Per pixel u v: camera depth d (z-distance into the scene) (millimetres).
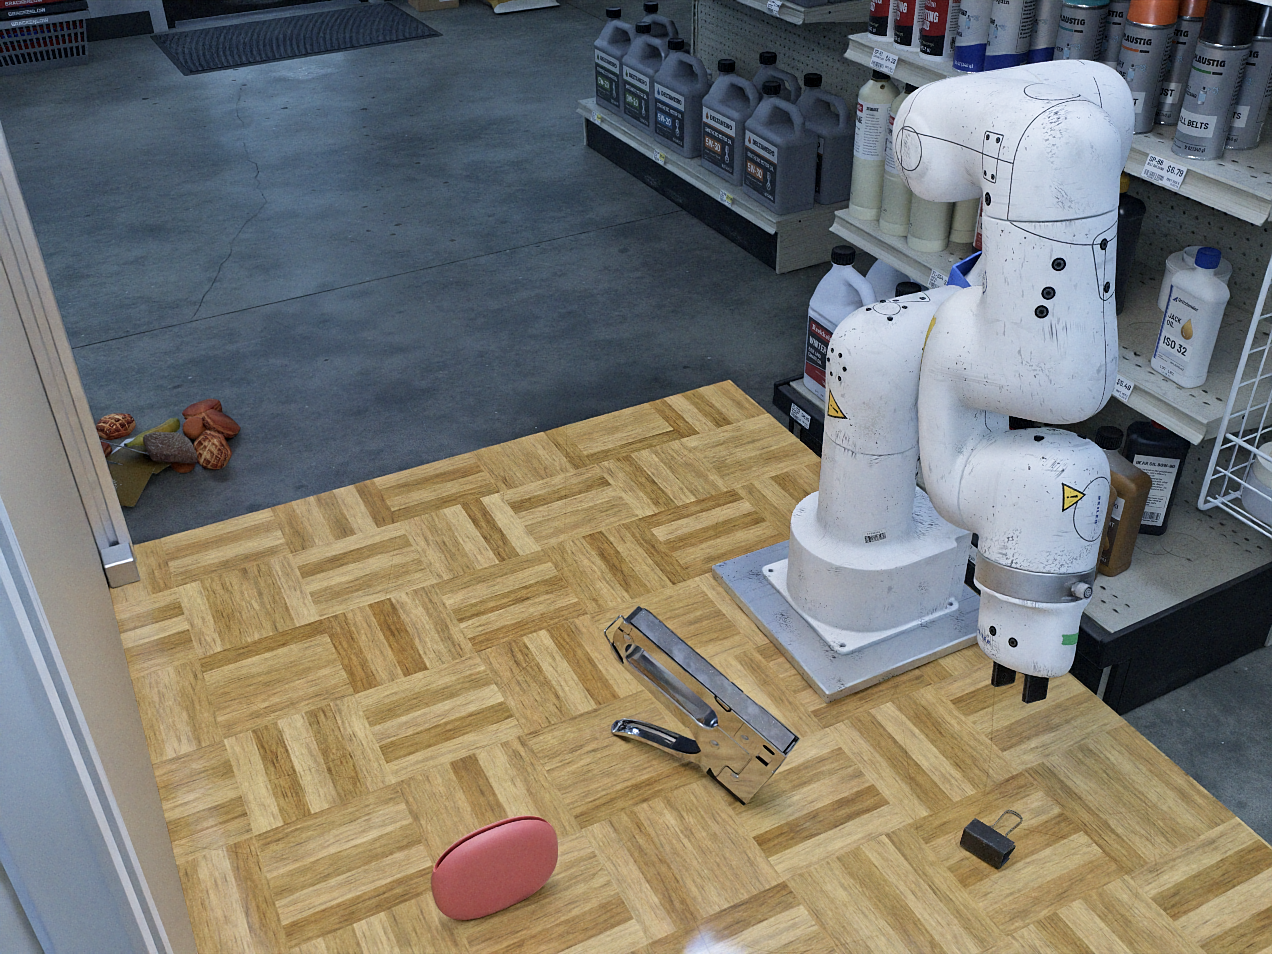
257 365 3041
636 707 1008
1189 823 902
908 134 795
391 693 1025
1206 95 1603
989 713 996
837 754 962
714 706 885
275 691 1029
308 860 886
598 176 4067
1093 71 811
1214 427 1739
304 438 2759
